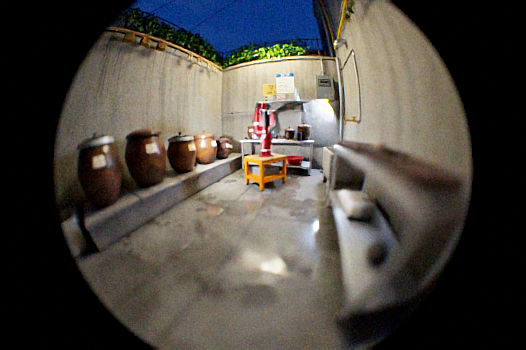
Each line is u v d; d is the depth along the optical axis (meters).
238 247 0.817
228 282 0.546
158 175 1.149
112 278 0.267
